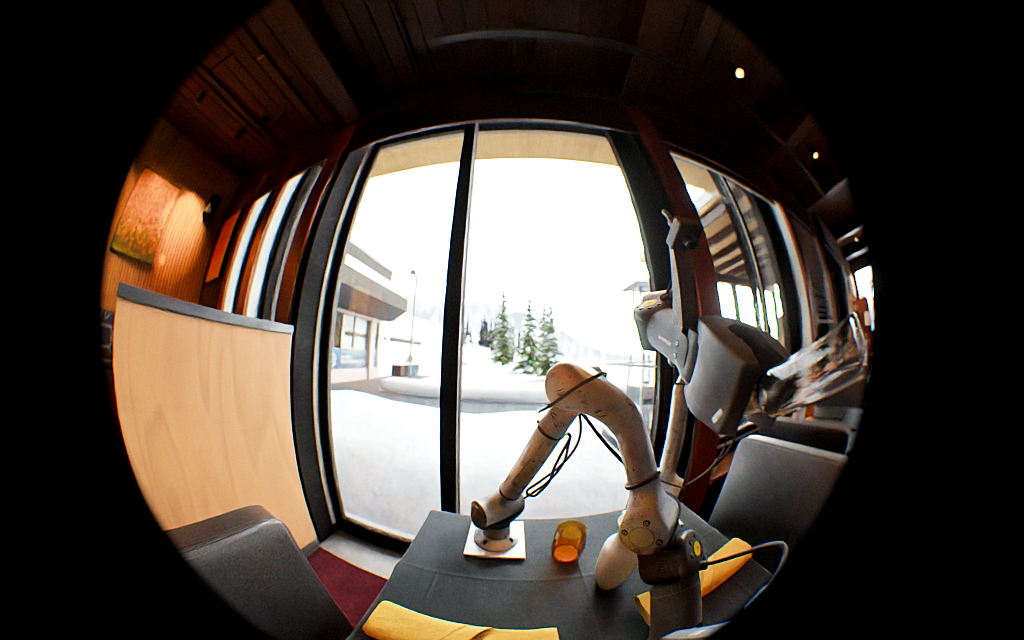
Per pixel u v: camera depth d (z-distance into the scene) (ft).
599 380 0.788
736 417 0.275
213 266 3.331
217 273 3.178
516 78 3.087
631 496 0.563
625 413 0.683
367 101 3.252
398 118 3.154
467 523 1.381
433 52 2.432
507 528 1.141
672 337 0.674
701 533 0.629
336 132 3.437
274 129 3.077
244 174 4.088
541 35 1.619
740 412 0.268
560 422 0.968
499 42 2.243
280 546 0.375
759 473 0.616
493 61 2.781
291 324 2.677
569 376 0.860
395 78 2.974
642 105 2.674
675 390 1.321
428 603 0.529
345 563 1.754
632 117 2.605
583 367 0.867
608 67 2.370
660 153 2.406
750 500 0.551
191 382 0.860
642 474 0.562
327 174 3.072
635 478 0.574
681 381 1.294
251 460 1.429
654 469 0.558
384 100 3.449
